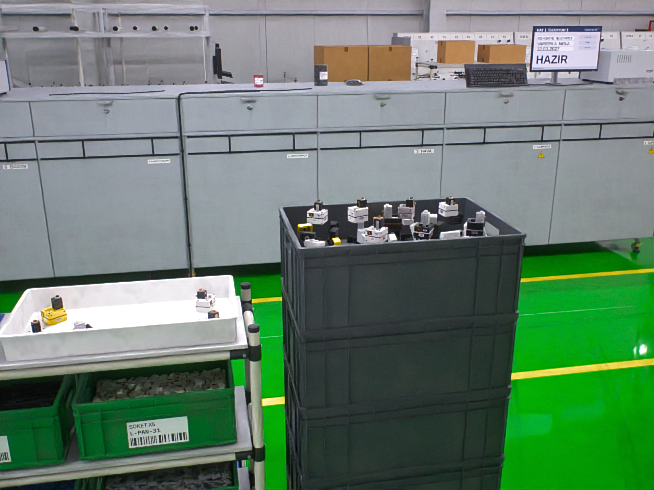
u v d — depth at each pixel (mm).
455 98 4701
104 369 1576
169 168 4476
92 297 1818
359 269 1625
